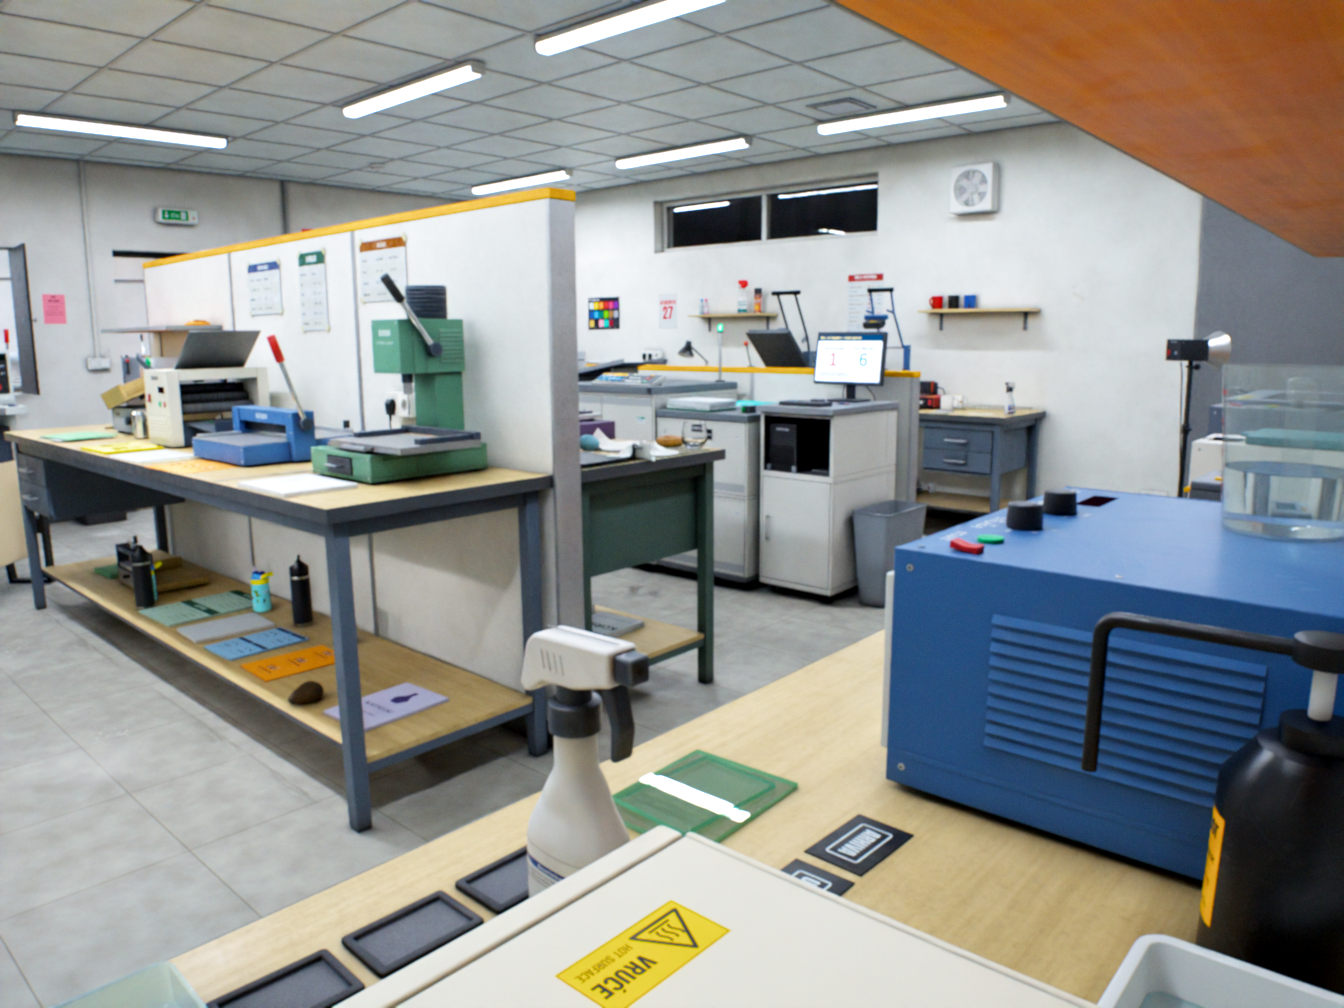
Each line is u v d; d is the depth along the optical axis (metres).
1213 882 0.528
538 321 2.705
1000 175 6.019
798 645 3.911
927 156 6.333
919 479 6.717
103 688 3.417
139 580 3.716
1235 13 0.174
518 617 2.960
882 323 6.284
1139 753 0.640
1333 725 0.501
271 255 3.741
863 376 4.657
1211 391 5.283
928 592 0.736
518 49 4.284
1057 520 0.856
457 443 2.593
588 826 0.555
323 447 2.754
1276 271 4.973
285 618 3.637
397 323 2.671
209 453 3.110
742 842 0.704
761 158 7.031
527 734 2.885
